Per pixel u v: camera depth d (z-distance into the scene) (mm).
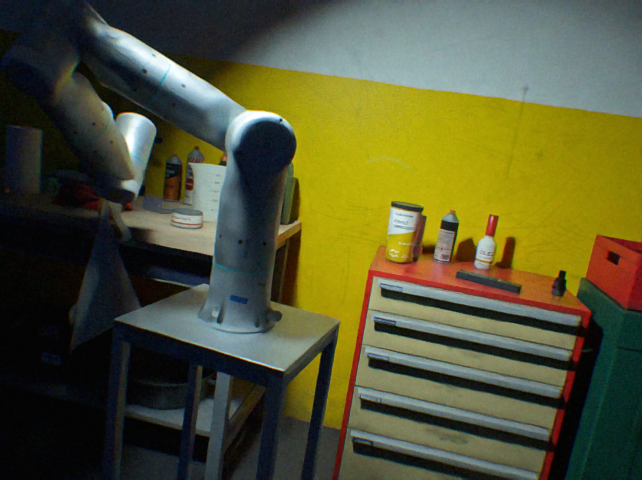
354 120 2129
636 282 1541
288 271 2286
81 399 1957
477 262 1974
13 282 2544
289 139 999
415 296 1697
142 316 1064
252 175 995
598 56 1935
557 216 2053
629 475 1618
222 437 1761
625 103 1945
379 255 1937
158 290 2413
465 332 1669
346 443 1826
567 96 1976
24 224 1749
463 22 1997
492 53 1997
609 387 1584
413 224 1831
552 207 2050
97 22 973
